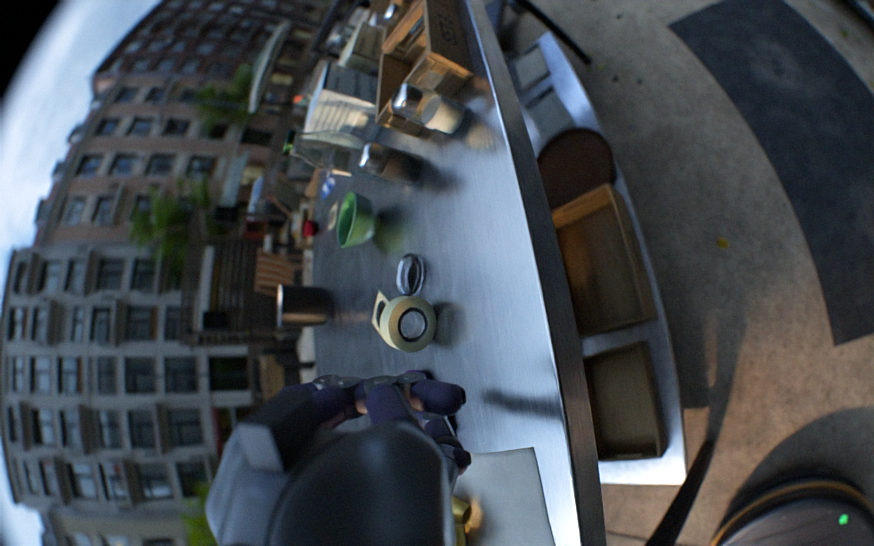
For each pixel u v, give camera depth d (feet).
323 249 2.261
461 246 0.948
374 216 1.325
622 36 3.106
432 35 0.808
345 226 1.433
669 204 3.046
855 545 0.871
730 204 2.540
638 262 2.364
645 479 2.449
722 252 2.657
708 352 2.796
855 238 1.539
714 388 2.732
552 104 3.103
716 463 2.635
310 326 1.929
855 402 1.562
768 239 2.279
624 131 3.348
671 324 3.100
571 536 0.654
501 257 0.826
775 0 1.301
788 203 2.066
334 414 0.497
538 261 0.750
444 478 0.357
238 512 0.201
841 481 1.386
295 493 0.234
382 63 1.119
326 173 2.457
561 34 3.036
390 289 1.300
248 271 18.066
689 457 2.869
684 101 2.713
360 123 1.427
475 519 0.911
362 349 1.550
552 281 0.770
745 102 2.166
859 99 1.068
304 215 12.883
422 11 0.941
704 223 2.775
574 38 3.690
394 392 0.522
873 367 1.432
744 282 2.503
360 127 1.452
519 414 0.782
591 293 2.877
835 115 1.392
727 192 2.546
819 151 1.672
